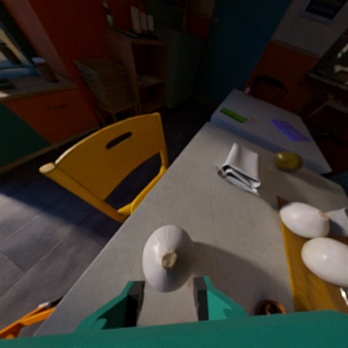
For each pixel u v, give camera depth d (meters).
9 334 0.378
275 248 0.234
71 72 0.914
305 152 0.538
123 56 1.025
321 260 0.188
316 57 1.384
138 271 0.168
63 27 0.771
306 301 0.192
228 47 1.639
